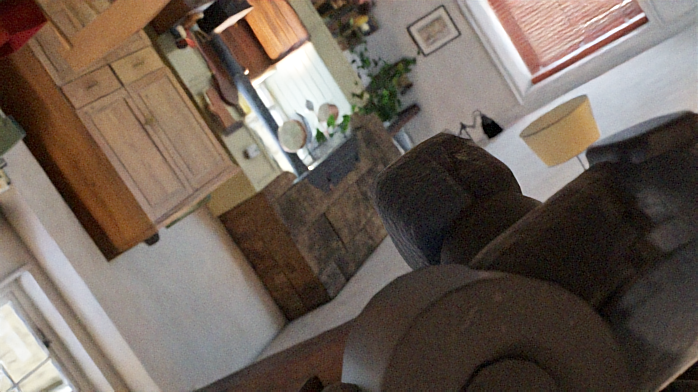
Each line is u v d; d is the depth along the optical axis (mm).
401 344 60
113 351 5526
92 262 5500
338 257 6983
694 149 68
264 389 5186
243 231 6785
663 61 7357
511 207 103
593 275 64
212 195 6713
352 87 8149
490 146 8489
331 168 7384
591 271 64
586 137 4974
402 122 8965
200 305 6341
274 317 6862
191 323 6212
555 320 62
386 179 114
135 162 5649
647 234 65
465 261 103
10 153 5367
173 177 5849
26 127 5632
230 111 6700
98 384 5554
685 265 64
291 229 6688
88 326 5524
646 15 8447
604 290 64
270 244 6746
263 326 6733
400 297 69
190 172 5994
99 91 5655
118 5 2508
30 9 2225
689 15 8026
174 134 6017
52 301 5448
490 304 61
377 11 9130
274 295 6905
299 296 6828
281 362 5106
